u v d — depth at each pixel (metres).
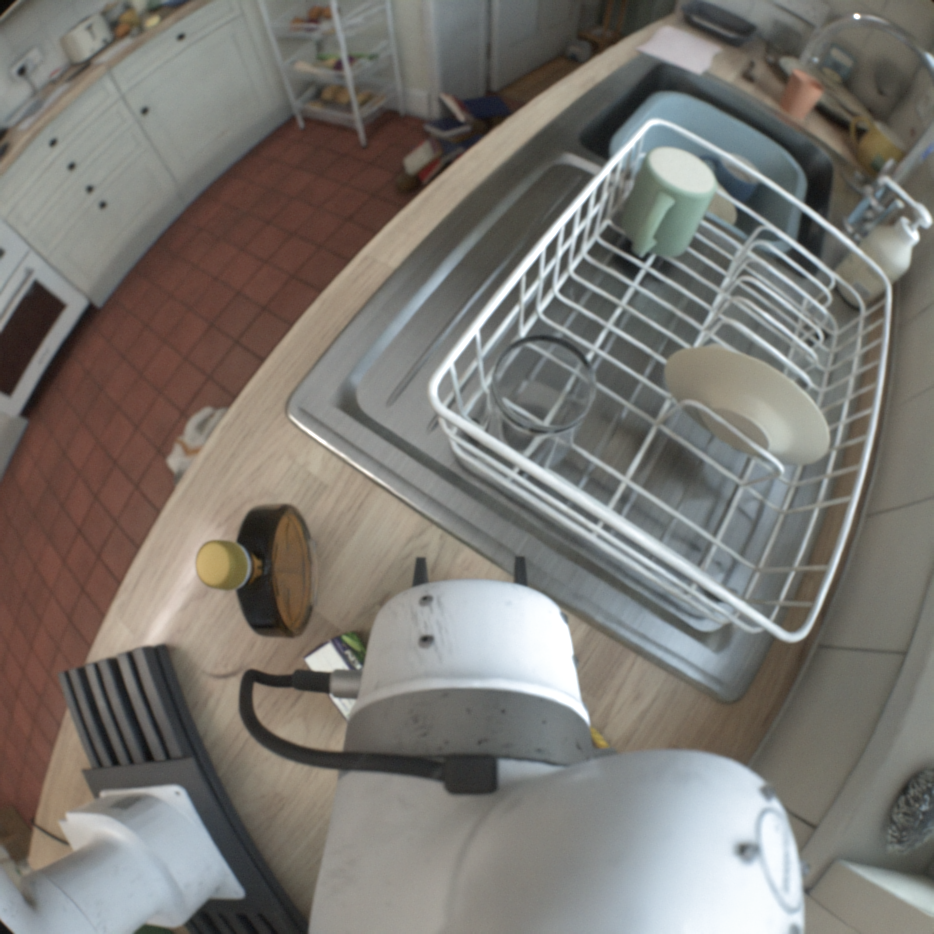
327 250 1.538
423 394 0.427
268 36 1.232
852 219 0.469
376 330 0.436
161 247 1.578
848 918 0.109
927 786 0.151
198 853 0.252
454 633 0.144
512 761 0.097
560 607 0.379
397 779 0.093
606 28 1.720
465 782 0.088
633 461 0.412
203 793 0.292
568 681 0.139
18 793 0.981
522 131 0.513
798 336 0.446
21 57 0.560
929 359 0.353
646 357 0.436
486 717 0.106
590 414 0.422
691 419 0.421
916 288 0.415
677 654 0.365
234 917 0.259
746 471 0.387
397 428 0.420
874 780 0.181
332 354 0.429
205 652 0.367
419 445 0.416
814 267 0.486
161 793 0.284
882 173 0.407
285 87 1.541
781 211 0.582
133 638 0.367
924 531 0.280
